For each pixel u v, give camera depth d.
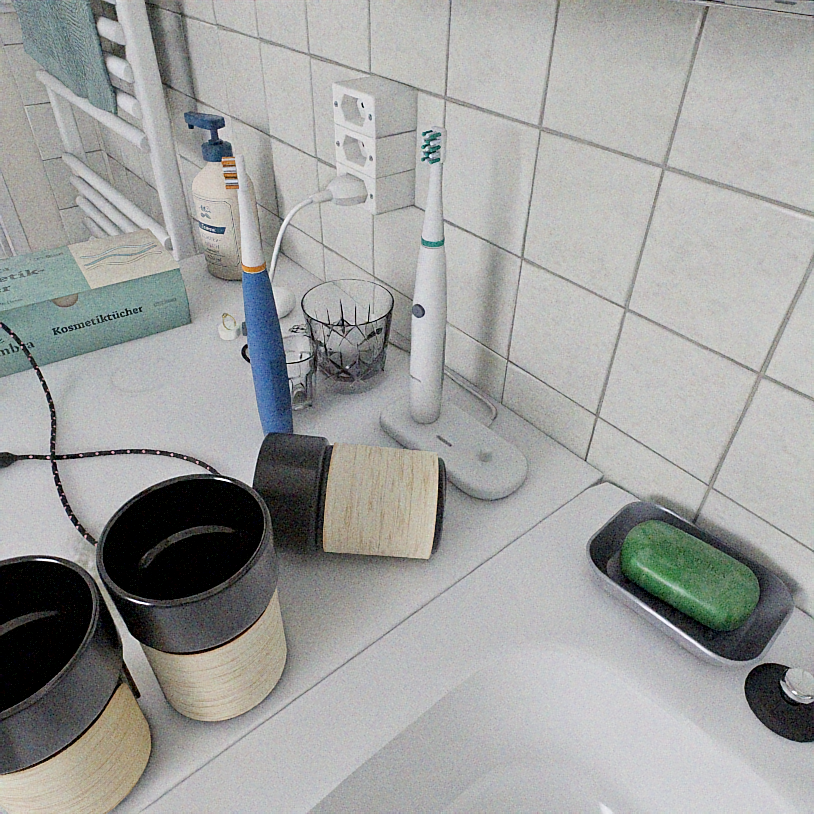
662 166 0.394
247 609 0.313
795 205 0.343
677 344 0.433
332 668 0.397
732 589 0.401
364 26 0.550
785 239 0.353
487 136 0.491
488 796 0.444
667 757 0.396
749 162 0.352
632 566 0.424
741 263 0.377
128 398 0.599
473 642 0.412
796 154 0.333
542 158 0.459
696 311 0.412
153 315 0.672
